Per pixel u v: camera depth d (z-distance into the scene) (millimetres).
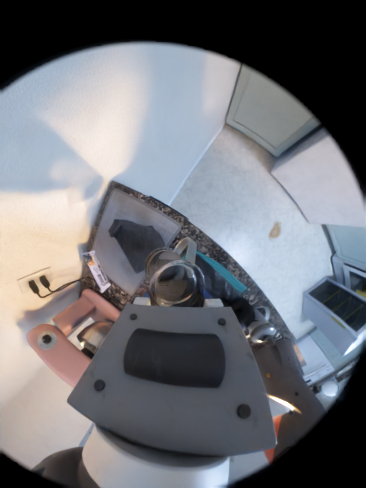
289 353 152
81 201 235
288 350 162
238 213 737
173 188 725
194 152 486
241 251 855
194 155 524
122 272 359
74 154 125
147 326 71
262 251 751
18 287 191
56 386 543
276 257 691
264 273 807
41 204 148
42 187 126
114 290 416
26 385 378
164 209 238
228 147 488
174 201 931
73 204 220
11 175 65
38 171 99
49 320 417
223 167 609
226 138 445
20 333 247
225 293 247
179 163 479
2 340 164
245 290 230
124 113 102
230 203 733
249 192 608
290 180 285
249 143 371
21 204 111
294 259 580
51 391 480
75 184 183
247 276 216
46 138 65
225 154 537
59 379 611
